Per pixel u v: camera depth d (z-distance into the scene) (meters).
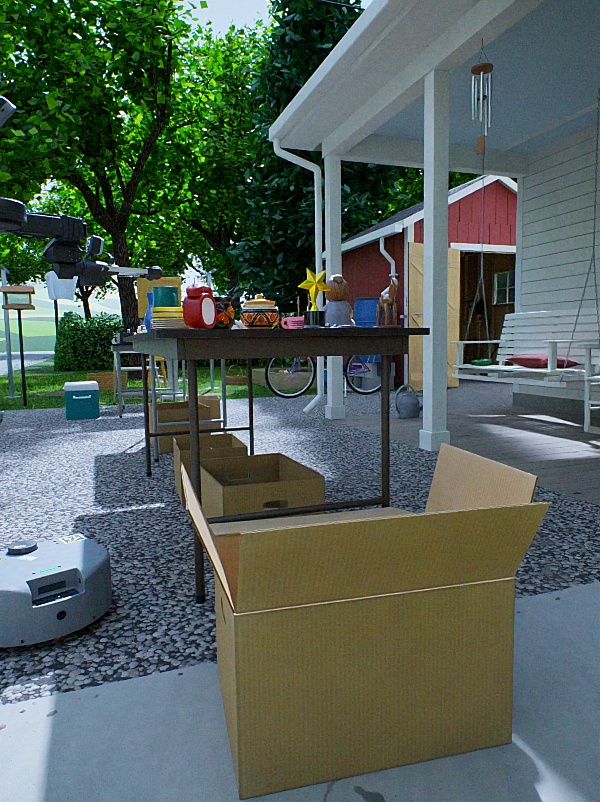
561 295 5.323
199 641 1.370
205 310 1.594
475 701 0.981
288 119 4.627
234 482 2.209
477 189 8.139
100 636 1.401
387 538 0.838
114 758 0.988
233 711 0.928
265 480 2.257
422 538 0.856
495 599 0.971
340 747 0.925
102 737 1.041
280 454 2.244
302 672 0.897
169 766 0.967
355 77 3.815
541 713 1.088
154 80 10.404
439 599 0.945
